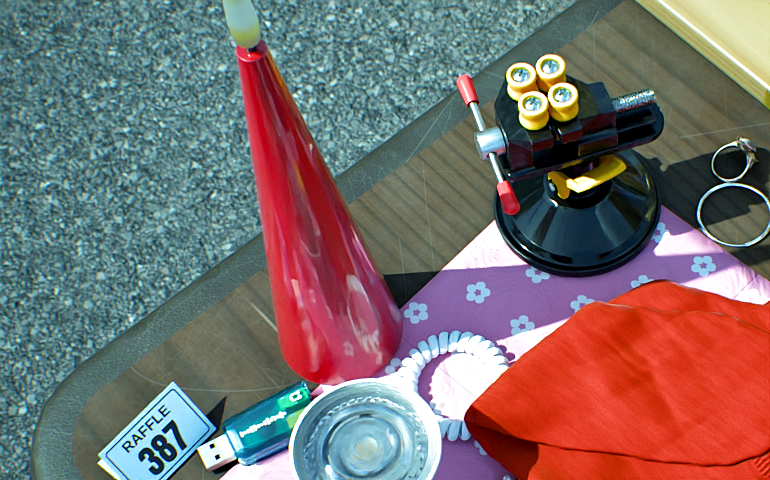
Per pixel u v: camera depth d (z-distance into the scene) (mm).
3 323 1620
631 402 706
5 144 1732
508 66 818
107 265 1648
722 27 803
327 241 652
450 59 1757
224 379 737
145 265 1645
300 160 612
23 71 1781
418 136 799
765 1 809
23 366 1594
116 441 701
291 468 649
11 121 1747
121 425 728
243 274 765
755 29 801
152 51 1785
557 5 1787
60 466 719
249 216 1668
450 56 1759
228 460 711
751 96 801
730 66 798
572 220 746
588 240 748
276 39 1784
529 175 713
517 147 697
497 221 765
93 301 1627
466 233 769
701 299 740
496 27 1776
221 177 1695
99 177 1703
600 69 814
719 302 740
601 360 715
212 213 1673
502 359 724
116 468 701
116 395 736
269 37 1786
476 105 713
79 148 1724
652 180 770
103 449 698
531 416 697
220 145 1716
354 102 1735
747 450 696
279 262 664
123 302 1625
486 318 745
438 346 731
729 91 803
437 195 781
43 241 1667
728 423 703
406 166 791
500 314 746
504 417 692
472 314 747
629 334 724
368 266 689
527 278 755
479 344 728
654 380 713
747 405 706
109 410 732
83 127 1738
